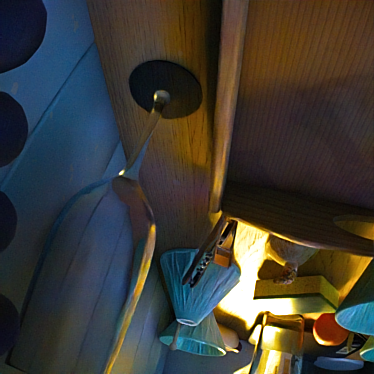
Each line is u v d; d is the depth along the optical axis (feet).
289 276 1.330
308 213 1.083
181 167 1.200
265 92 0.843
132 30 0.817
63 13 0.691
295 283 1.610
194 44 0.814
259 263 1.627
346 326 1.292
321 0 0.624
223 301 2.134
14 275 0.698
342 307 1.155
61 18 0.689
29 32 0.220
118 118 1.078
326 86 0.784
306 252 1.351
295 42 0.716
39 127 0.709
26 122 0.337
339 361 6.466
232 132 0.966
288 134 0.933
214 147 0.882
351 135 0.879
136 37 0.831
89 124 0.920
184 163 1.180
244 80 0.830
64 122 0.798
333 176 1.017
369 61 0.700
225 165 0.943
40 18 0.225
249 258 1.609
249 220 1.076
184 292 1.638
